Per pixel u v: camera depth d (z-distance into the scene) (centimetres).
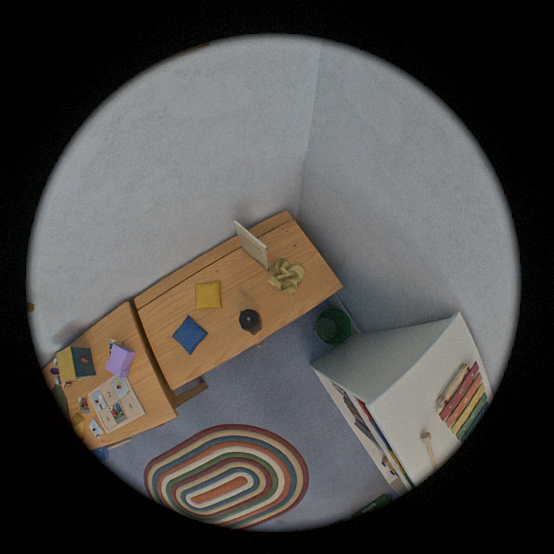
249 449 99.8
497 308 27.9
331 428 103.7
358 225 64.9
